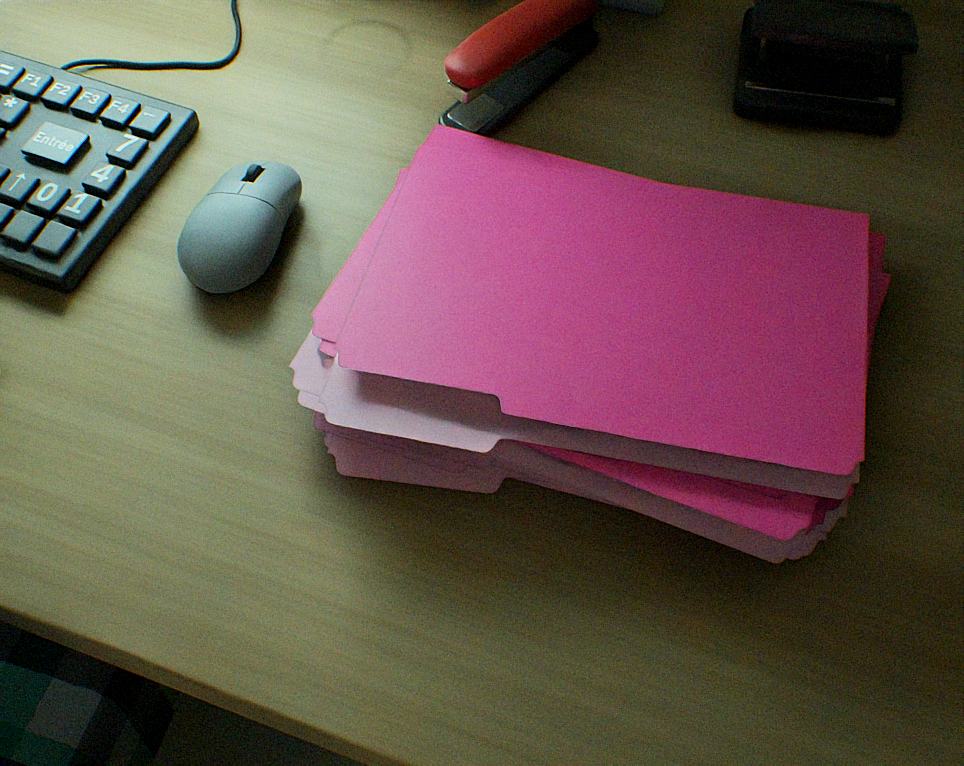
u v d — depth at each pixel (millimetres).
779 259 750
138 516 691
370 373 696
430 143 826
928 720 618
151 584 667
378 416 676
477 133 847
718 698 626
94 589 666
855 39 797
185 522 688
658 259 748
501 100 865
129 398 736
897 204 814
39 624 660
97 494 699
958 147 843
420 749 613
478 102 862
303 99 880
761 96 852
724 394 675
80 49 915
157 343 759
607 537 678
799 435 657
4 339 763
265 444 716
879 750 609
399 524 685
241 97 883
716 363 691
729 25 918
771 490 648
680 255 751
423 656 641
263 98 882
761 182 828
